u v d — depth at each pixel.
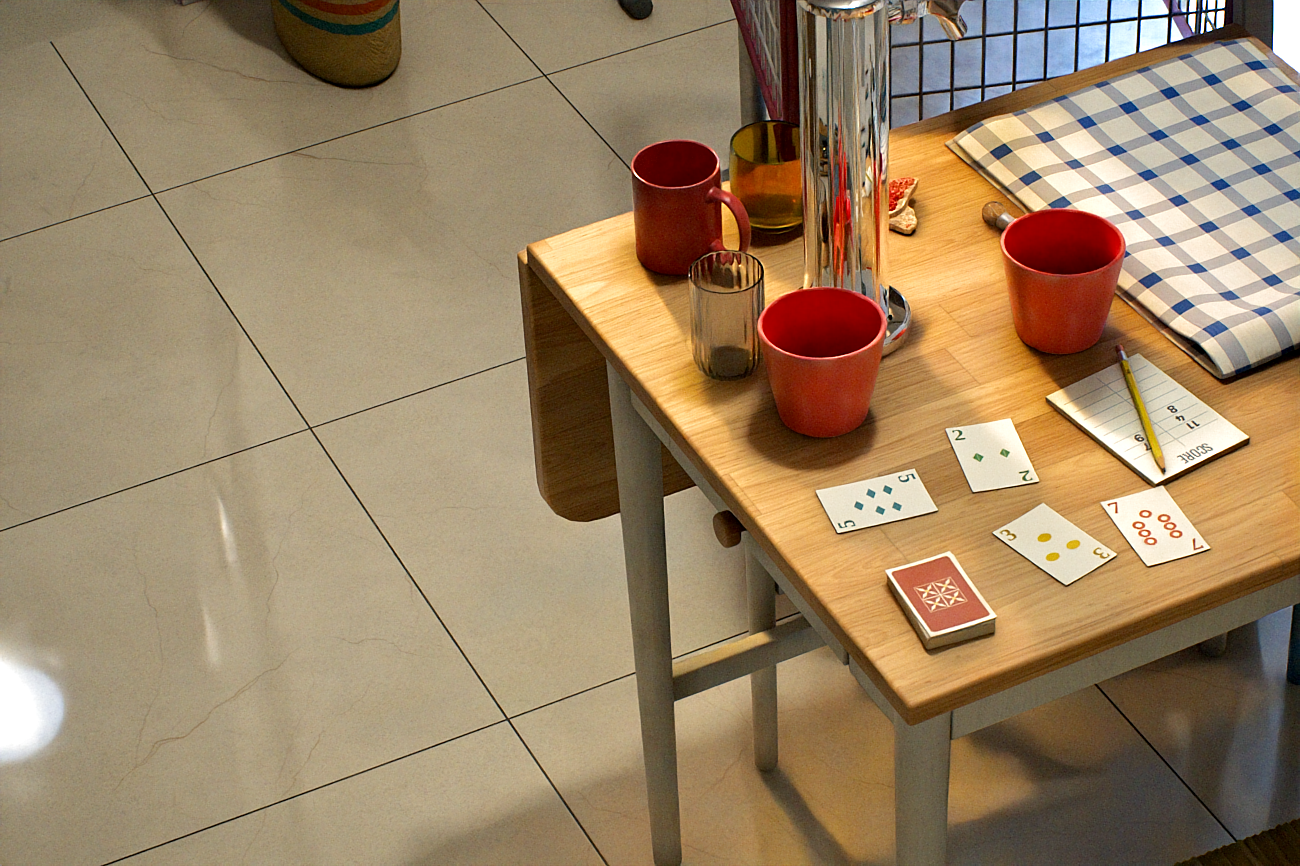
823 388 2.713
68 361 4.157
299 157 4.504
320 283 4.265
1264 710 3.549
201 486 3.943
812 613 2.729
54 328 4.215
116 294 4.268
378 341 4.158
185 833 3.478
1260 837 2.773
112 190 4.463
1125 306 2.890
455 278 4.259
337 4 4.529
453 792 3.510
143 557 3.843
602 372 3.146
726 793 3.490
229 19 4.808
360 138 4.534
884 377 2.825
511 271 4.266
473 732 3.582
